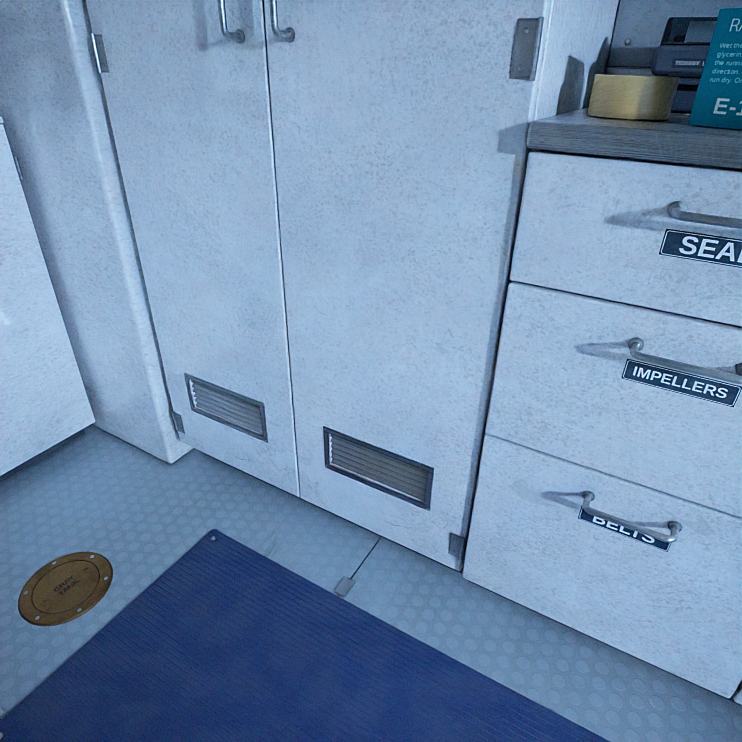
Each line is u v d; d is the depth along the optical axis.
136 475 1.368
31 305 1.224
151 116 0.906
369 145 0.720
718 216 0.514
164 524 1.223
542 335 0.702
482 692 0.895
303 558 1.145
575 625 0.907
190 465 1.406
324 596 1.059
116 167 1.035
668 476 0.697
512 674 0.926
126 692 0.886
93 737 0.823
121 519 1.234
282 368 1.021
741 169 0.528
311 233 0.839
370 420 0.958
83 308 1.275
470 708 0.873
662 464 0.694
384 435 0.957
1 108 1.089
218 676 0.914
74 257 1.195
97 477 1.359
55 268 1.261
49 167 1.092
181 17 0.784
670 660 0.832
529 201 0.634
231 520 1.238
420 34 0.622
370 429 0.969
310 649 0.961
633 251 0.598
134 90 0.899
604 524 0.783
